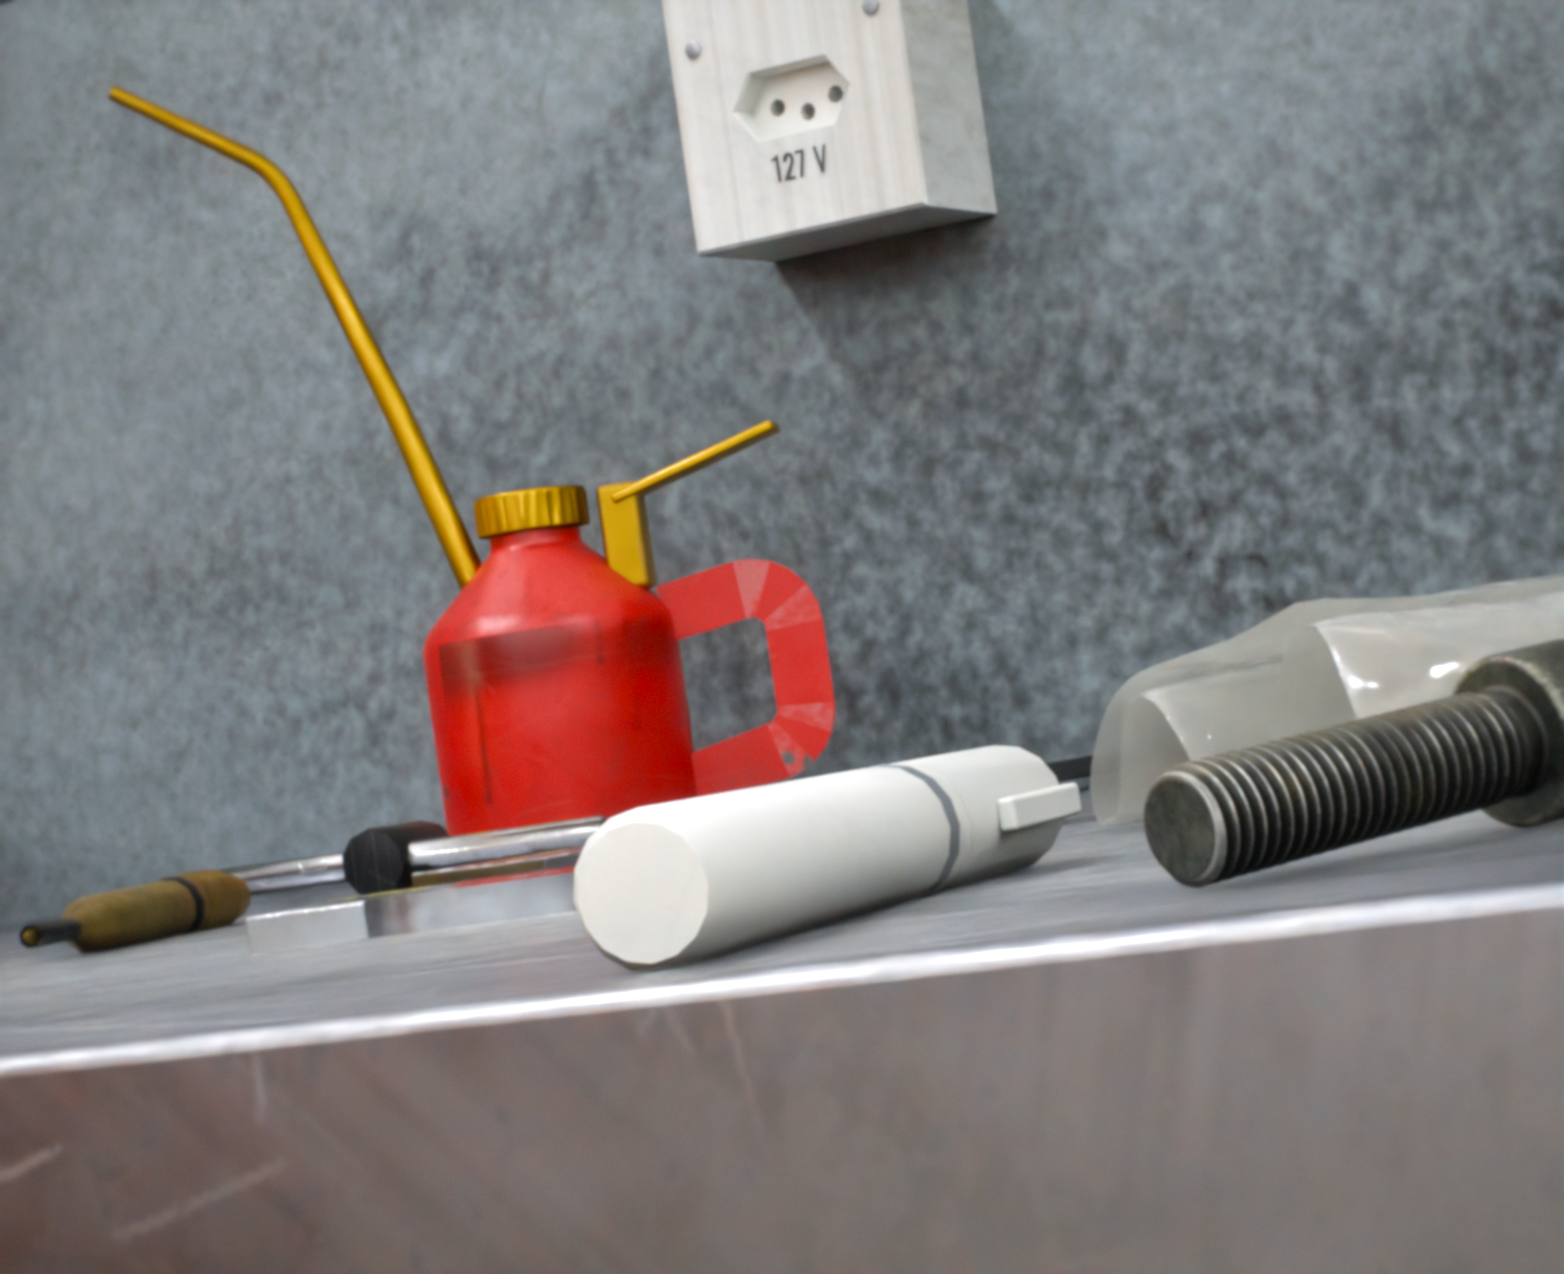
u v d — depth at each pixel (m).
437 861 0.867
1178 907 0.347
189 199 1.240
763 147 1.087
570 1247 0.351
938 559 1.116
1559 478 1.026
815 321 1.133
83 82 1.259
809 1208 0.339
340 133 1.211
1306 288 1.059
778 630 1.072
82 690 1.271
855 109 1.073
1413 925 0.310
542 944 0.470
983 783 0.457
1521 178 1.028
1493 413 1.034
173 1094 0.372
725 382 1.148
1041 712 1.104
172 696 1.254
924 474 1.117
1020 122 1.098
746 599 1.073
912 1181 0.334
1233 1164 0.319
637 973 0.369
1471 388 1.037
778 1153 0.340
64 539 1.272
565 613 1.050
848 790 0.414
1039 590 1.102
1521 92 1.027
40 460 1.275
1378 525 1.051
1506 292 1.031
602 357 1.169
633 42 1.158
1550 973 0.305
